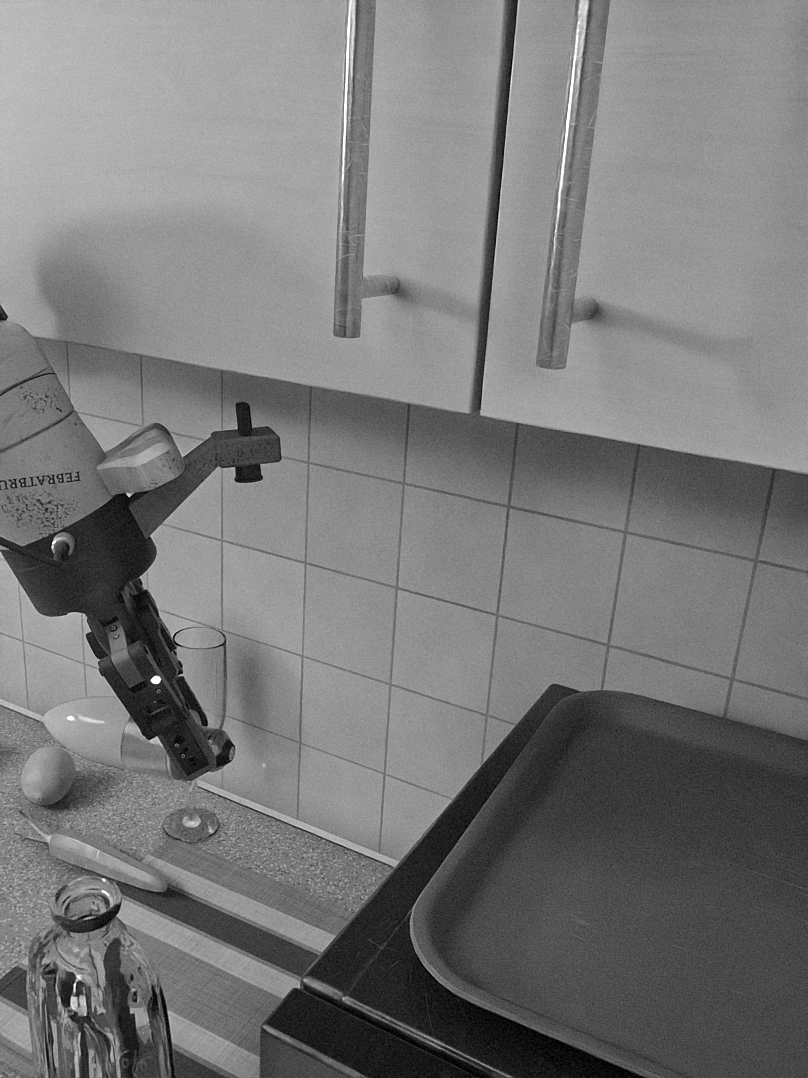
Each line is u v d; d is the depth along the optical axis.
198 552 0.994
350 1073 0.421
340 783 0.989
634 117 0.378
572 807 0.601
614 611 0.793
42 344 1.018
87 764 1.112
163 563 1.022
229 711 1.037
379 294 0.433
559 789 0.618
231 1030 0.779
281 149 0.455
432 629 0.883
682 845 0.573
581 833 0.577
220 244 0.486
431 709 0.909
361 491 0.878
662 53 0.367
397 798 0.959
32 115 0.520
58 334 0.556
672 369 0.398
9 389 0.493
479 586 0.847
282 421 0.899
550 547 0.805
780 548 0.716
